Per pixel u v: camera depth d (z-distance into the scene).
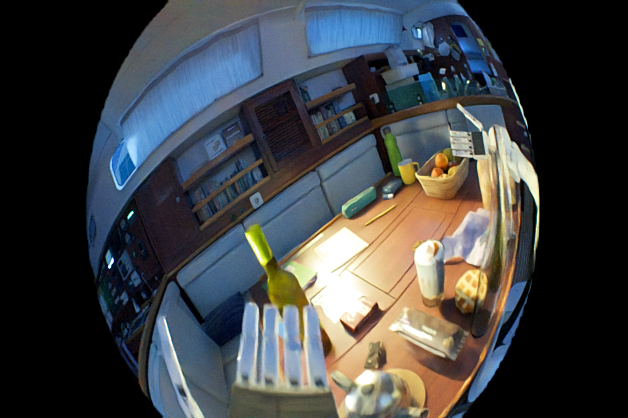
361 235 0.876
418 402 0.232
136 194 1.120
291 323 0.187
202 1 0.482
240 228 1.458
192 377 0.564
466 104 1.145
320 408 0.101
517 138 0.686
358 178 1.838
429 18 1.671
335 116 1.811
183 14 0.458
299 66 1.521
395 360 0.367
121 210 1.014
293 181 1.682
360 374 0.383
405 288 0.528
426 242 0.440
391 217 0.864
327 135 1.858
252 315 0.186
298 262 0.929
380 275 0.629
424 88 1.478
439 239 0.592
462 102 1.169
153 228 1.227
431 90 1.555
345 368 0.417
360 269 0.704
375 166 1.913
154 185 1.206
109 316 0.700
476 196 0.610
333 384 0.390
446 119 1.309
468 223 0.509
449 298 0.403
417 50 2.106
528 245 0.564
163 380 0.346
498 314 0.223
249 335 0.172
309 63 1.555
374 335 0.460
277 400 0.105
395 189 1.024
